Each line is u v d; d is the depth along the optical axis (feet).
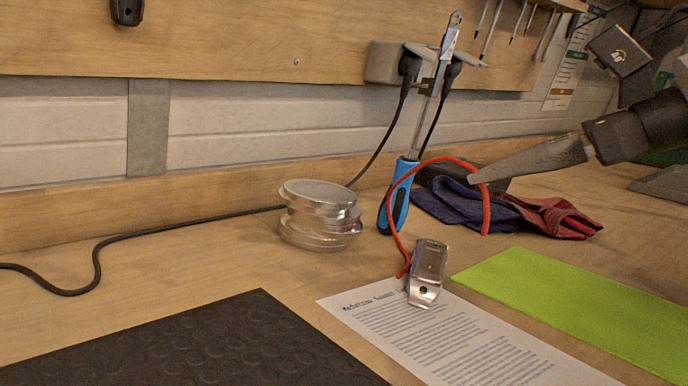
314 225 1.754
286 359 1.123
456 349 1.230
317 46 1.993
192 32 1.618
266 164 2.181
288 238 1.830
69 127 1.579
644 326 1.414
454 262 1.782
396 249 1.861
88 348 1.105
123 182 1.729
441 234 2.069
